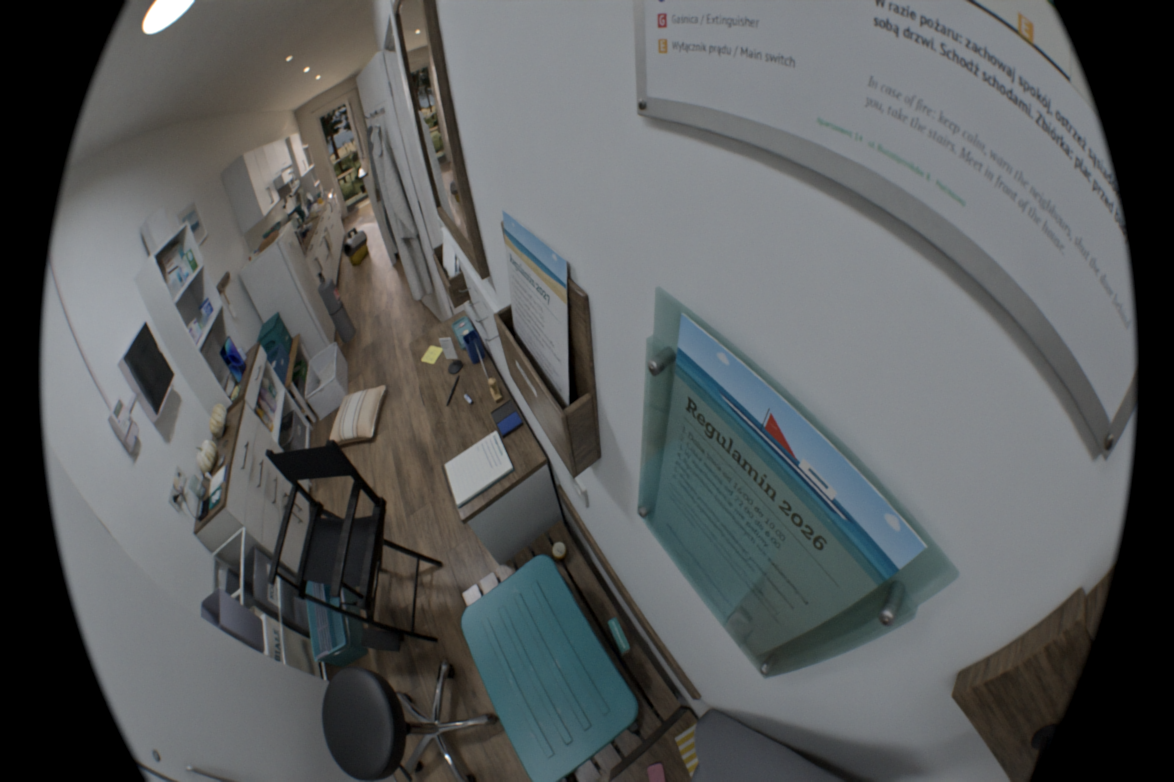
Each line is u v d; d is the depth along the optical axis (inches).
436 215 52.45
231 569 36.60
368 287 147.81
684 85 5.98
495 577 43.07
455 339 57.56
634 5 5.84
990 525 2.72
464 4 13.26
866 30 2.51
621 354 14.36
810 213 5.16
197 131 42.94
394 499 74.11
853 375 5.48
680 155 7.39
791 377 7.05
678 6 5.02
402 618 55.90
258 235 95.34
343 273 167.09
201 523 31.14
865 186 3.77
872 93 2.96
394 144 71.29
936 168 2.52
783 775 8.40
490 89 15.03
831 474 6.19
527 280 19.63
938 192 2.63
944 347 3.44
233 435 45.31
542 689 27.53
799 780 7.35
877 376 4.94
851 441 5.94
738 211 6.67
